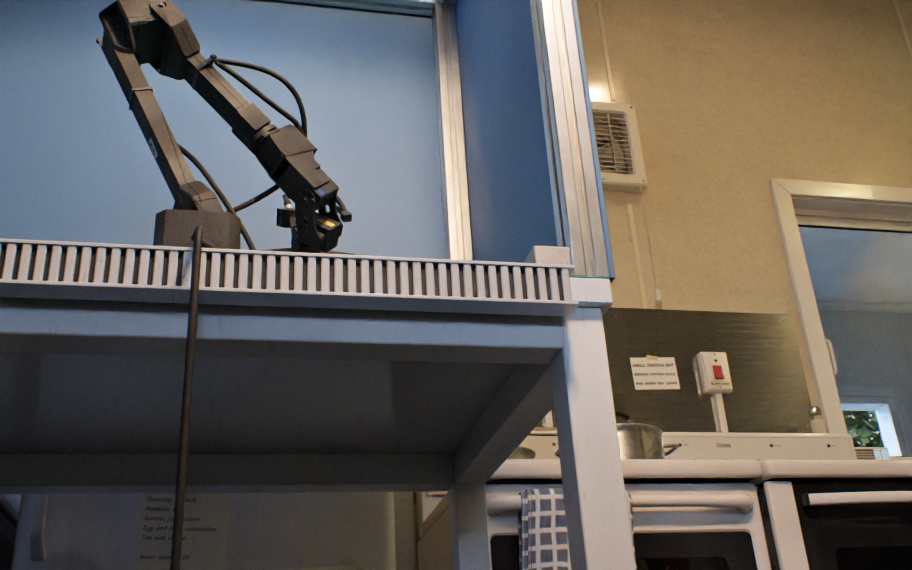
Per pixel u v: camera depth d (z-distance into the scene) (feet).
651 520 6.058
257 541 5.266
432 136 5.827
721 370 8.827
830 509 6.316
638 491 6.124
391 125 5.798
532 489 5.818
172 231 3.063
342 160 5.616
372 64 5.968
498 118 4.917
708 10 11.063
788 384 9.061
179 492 2.471
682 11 10.964
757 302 9.424
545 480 6.282
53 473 4.343
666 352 8.924
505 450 4.229
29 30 5.550
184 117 5.516
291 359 3.521
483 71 5.294
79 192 5.174
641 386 8.708
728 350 9.081
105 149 5.319
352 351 3.079
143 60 4.130
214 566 5.159
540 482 6.268
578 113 3.564
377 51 6.021
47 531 5.058
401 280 2.994
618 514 2.949
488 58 5.189
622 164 9.914
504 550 5.784
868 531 6.306
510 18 4.757
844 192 10.214
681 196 9.793
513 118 4.624
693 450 8.154
